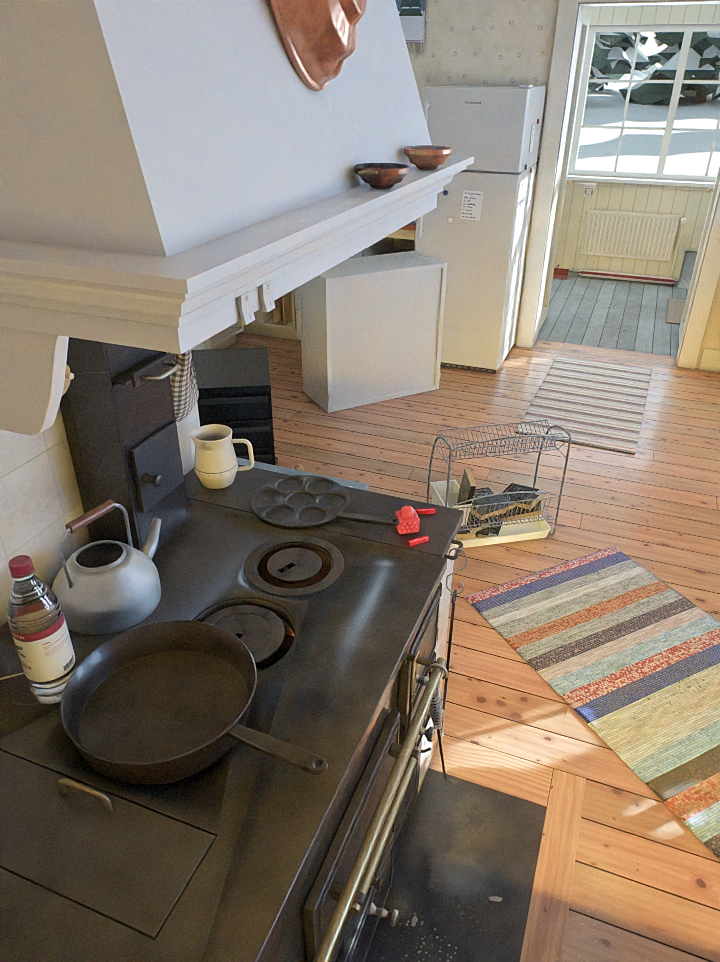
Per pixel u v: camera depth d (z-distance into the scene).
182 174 0.616
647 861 1.773
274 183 0.752
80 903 0.886
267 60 0.757
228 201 0.675
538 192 4.518
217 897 0.892
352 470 3.483
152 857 0.936
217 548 1.536
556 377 4.523
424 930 1.628
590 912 1.666
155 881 0.909
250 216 0.706
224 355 3.136
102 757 0.996
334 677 1.214
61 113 0.580
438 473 3.461
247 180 0.706
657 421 3.981
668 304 5.921
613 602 2.622
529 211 4.517
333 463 3.544
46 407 0.729
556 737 2.100
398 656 1.257
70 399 1.335
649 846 1.808
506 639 2.450
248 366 3.022
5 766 1.057
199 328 0.645
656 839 1.824
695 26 5.716
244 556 1.512
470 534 2.916
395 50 1.103
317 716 1.141
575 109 4.818
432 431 3.859
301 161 0.808
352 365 4.014
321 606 1.373
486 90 3.806
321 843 1.091
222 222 0.664
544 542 2.962
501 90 3.780
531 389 4.368
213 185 0.655
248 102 0.718
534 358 4.834
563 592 2.671
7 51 0.578
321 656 1.257
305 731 1.115
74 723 1.102
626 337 5.218
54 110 0.581
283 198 0.766
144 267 0.559
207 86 0.658
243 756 1.074
